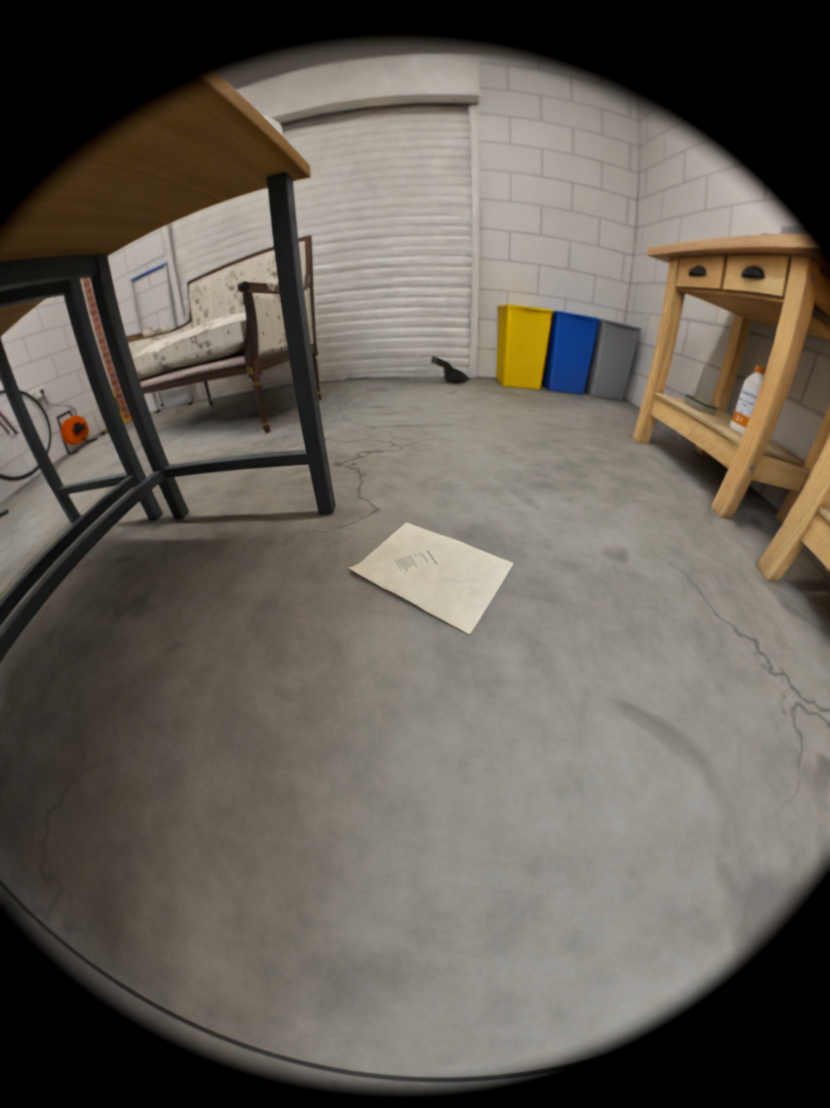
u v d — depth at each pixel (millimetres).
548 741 393
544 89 692
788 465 630
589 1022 116
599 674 462
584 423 1424
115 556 756
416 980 187
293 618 581
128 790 326
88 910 180
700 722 367
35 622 562
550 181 1198
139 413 645
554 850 285
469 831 317
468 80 677
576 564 658
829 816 169
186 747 391
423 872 283
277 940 215
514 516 799
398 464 1044
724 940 131
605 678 455
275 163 284
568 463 1046
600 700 428
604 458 1094
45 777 303
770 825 213
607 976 154
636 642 498
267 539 767
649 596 575
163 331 1551
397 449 1143
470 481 942
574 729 401
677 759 335
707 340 1072
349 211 1466
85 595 637
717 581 589
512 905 244
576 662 483
